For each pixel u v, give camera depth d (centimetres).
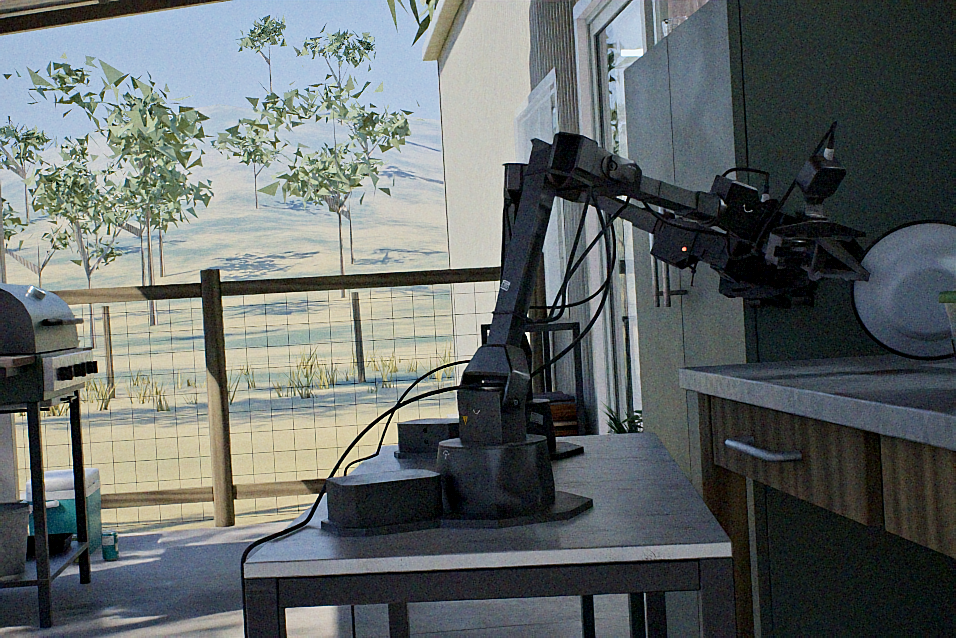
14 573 447.9
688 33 223.8
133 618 442.8
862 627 204.8
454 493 146.5
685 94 227.8
